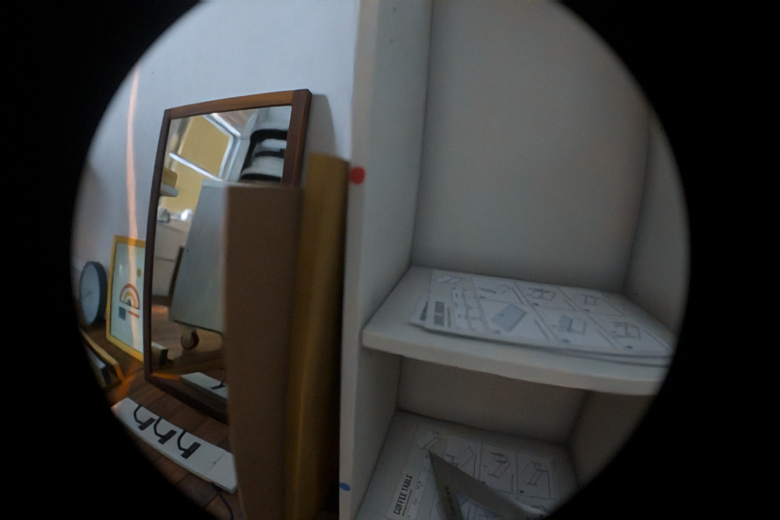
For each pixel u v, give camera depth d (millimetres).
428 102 447
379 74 214
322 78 520
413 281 408
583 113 380
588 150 390
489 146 433
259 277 174
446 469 435
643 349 227
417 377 559
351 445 284
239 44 558
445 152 456
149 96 673
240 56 563
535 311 317
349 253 237
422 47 361
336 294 264
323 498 417
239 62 567
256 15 531
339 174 209
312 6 494
